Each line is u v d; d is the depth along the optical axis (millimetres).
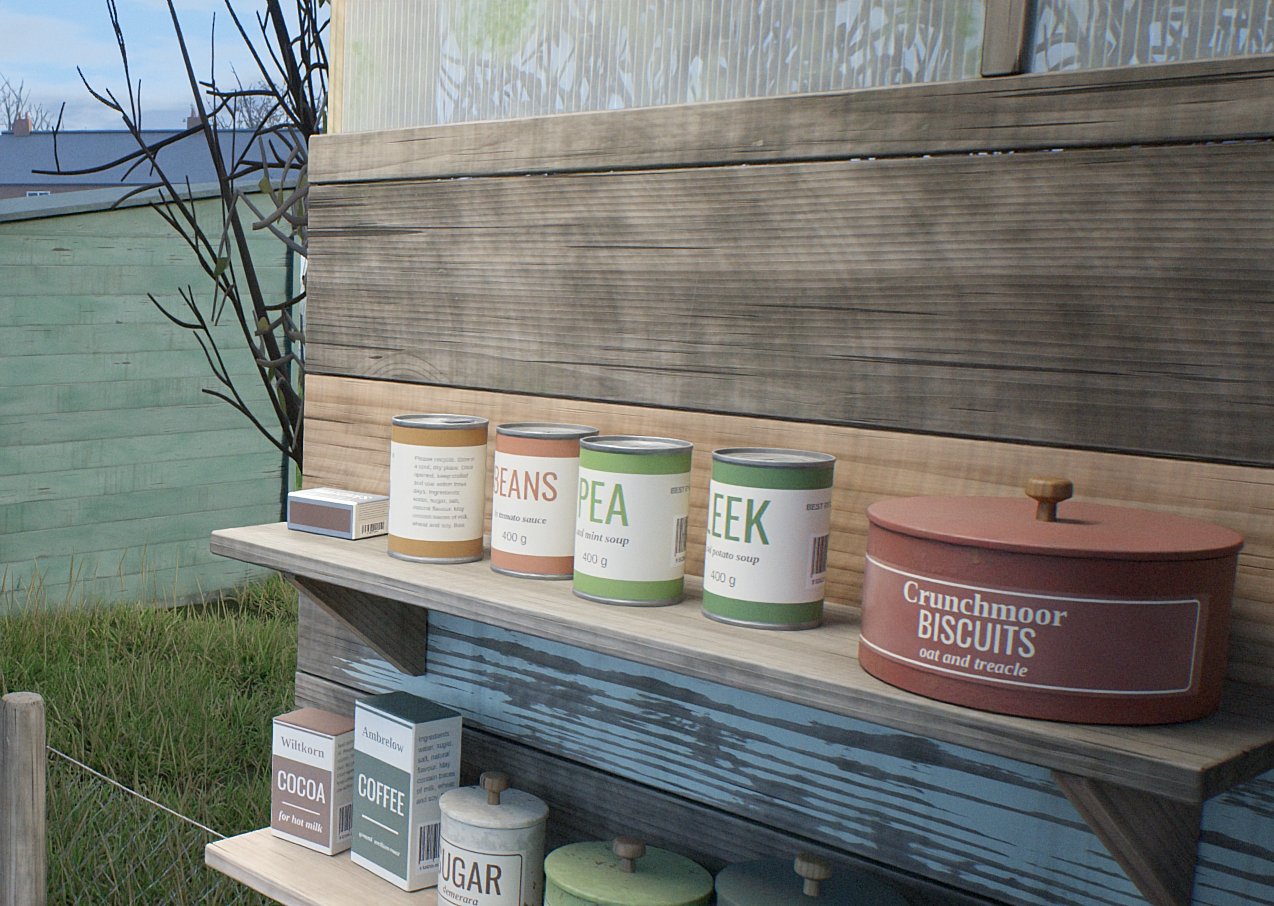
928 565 820
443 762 1254
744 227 1095
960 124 966
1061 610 776
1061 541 786
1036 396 945
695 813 1166
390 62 1399
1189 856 883
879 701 841
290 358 3414
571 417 1233
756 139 1080
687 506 1047
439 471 1168
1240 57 844
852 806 1065
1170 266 880
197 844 4384
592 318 1208
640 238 1166
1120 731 772
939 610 815
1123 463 909
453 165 1308
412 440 1175
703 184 1119
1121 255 900
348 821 1341
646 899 1049
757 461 966
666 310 1153
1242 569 864
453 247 1318
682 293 1140
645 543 1033
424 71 1425
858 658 900
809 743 1087
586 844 1147
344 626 1337
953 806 1008
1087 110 906
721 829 1149
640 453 1024
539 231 1243
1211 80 854
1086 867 944
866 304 1027
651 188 1154
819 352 1057
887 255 1013
